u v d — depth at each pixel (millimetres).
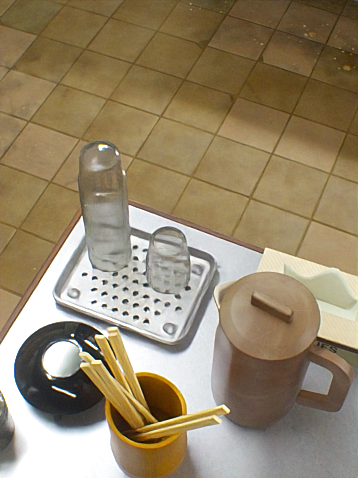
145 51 2800
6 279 2233
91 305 1117
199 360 1077
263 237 2329
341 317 1060
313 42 2844
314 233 2339
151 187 2434
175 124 2590
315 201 2410
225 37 2851
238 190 2430
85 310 1094
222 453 999
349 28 2897
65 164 2486
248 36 2857
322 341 1052
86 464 987
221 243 1191
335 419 1027
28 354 1023
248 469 986
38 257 2279
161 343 1091
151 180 2450
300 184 2448
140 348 1086
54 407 989
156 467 929
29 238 2317
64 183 2441
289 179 2459
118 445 899
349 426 1021
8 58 2779
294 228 2349
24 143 2537
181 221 1215
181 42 2831
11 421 992
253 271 1162
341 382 893
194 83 2708
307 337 864
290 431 1017
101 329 1103
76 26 2882
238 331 865
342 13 2950
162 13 2930
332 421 1025
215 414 845
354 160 2509
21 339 1092
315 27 2895
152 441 975
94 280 1149
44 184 2437
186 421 879
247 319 872
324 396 962
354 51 2820
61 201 2399
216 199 2409
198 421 841
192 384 1056
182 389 1051
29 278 2236
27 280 2232
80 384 996
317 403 966
